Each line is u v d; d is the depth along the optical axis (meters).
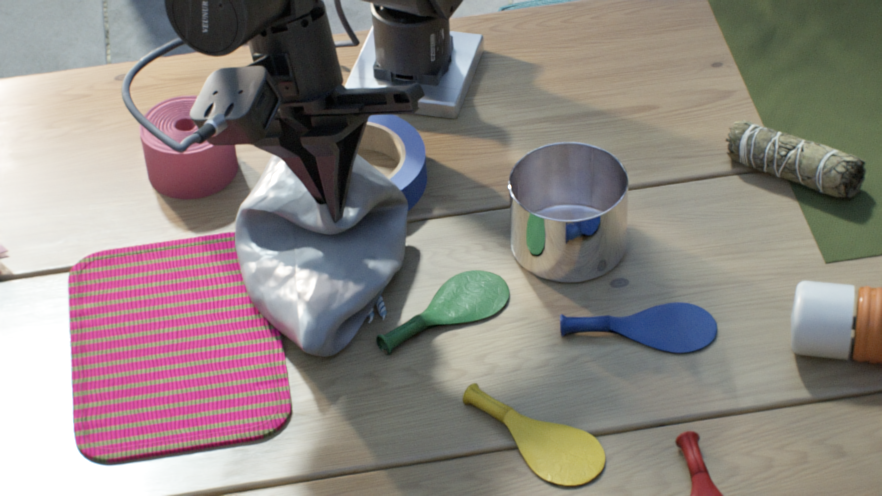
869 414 1.323
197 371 1.378
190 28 1.281
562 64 1.615
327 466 1.313
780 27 1.633
